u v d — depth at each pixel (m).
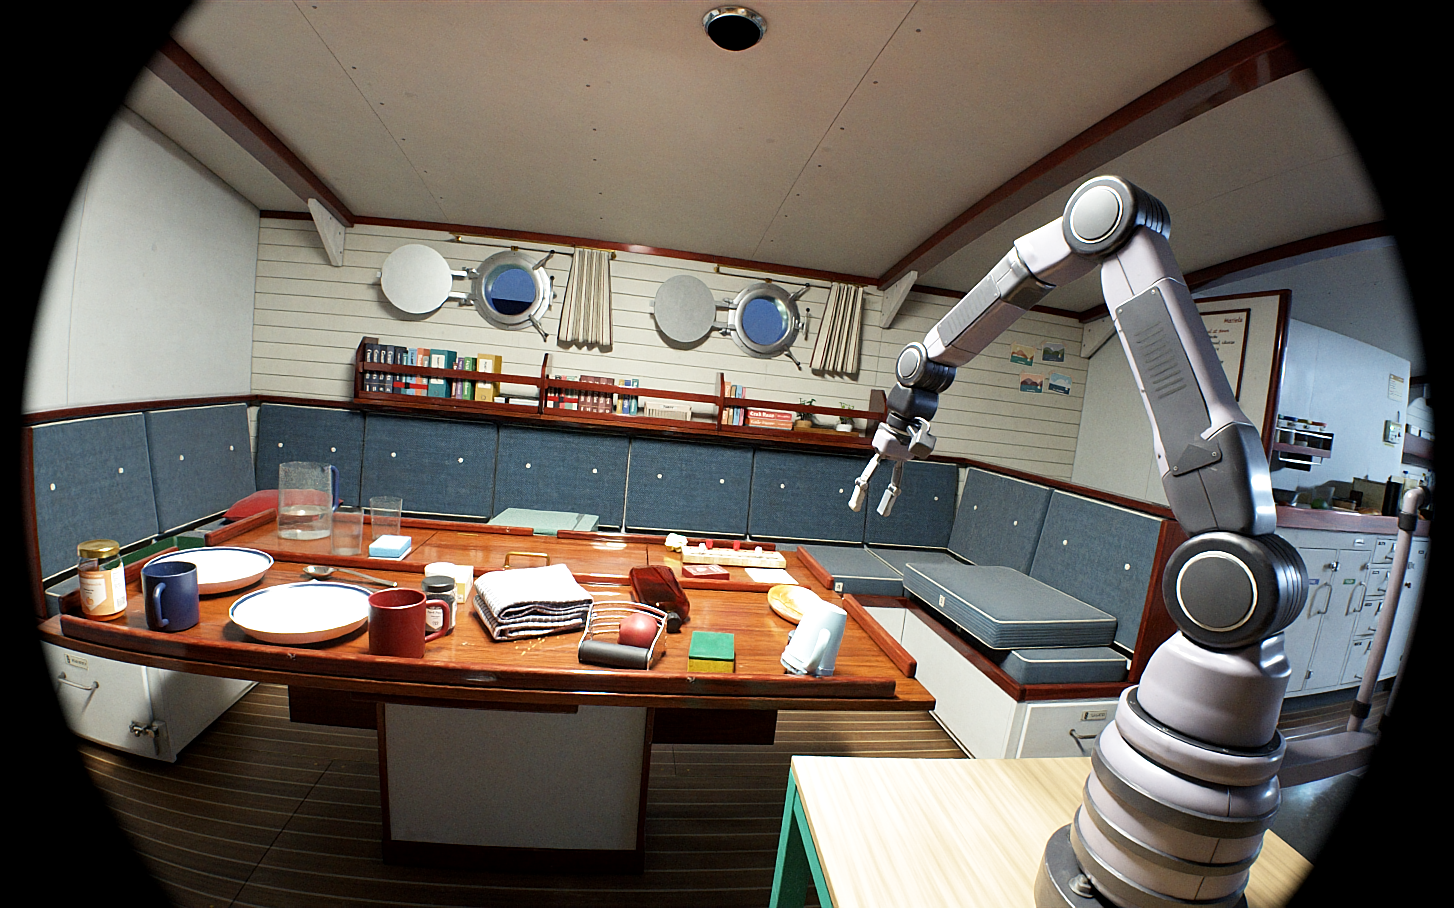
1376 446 3.052
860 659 1.048
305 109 1.757
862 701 0.906
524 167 2.157
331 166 2.167
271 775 1.545
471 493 2.784
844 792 0.712
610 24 1.349
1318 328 2.859
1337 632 2.436
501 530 1.586
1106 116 1.483
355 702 1.612
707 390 2.984
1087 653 1.908
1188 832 0.433
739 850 1.544
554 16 1.325
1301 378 2.879
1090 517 2.212
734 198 2.305
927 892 0.558
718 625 1.134
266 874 1.208
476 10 1.304
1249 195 1.736
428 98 1.710
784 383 3.035
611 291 2.853
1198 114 1.295
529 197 2.410
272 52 1.434
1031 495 2.575
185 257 2.099
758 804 1.741
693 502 2.948
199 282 2.208
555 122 1.837
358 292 2.684
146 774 1.400
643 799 1.391
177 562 0.866
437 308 2.749
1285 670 0.435
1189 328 0.498
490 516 2.830
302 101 1.708
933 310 3.095
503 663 0.897
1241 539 0.441
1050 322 3.203
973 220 2.170
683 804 1.707
